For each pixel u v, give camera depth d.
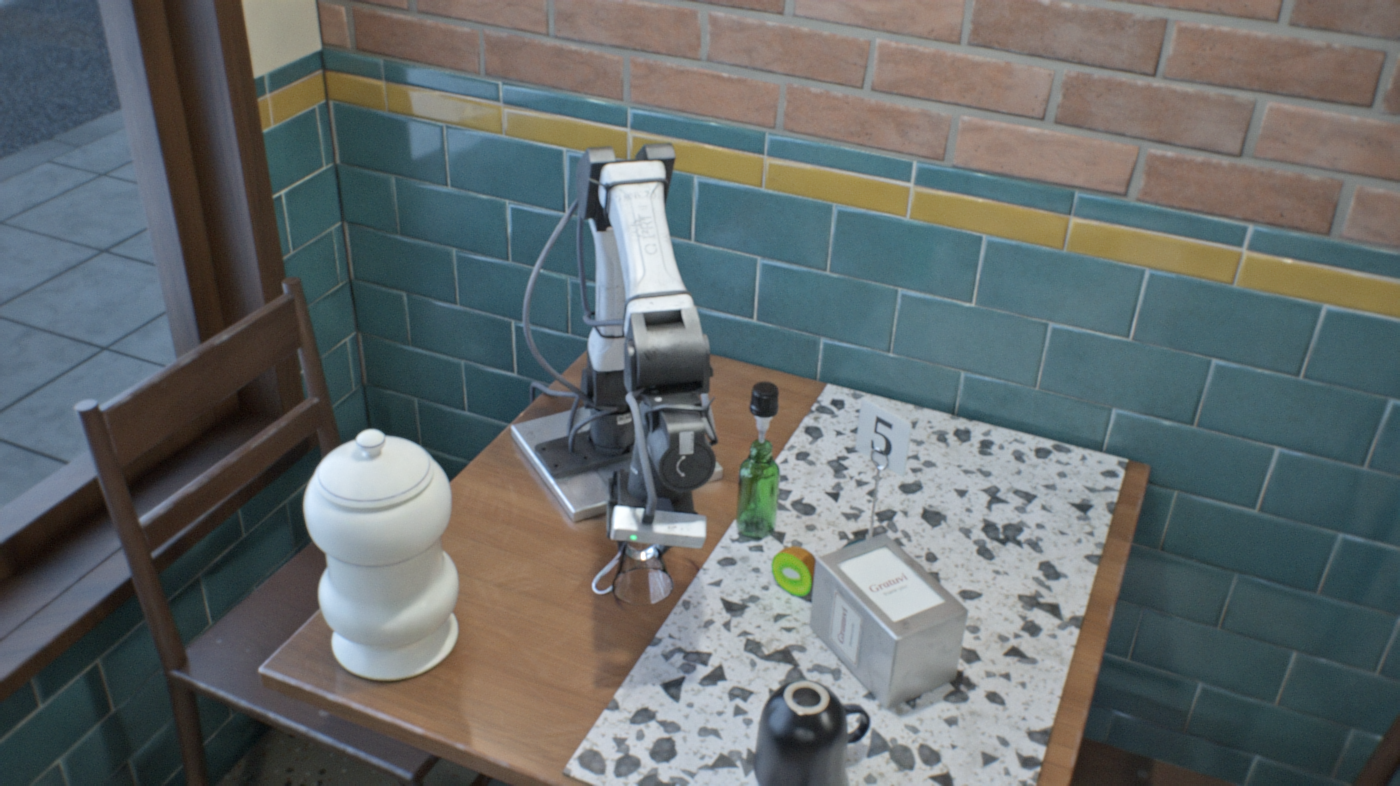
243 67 1.805
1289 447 1.633
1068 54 1.511
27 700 1.725
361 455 1.268
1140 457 1.724
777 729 1.194
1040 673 1.381
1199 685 1.865
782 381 1.862
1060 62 1.522
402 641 1.317
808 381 1.864
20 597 1.721
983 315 1.717
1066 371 1.707
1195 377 1.639
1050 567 1.528
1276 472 1.656
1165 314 1.614
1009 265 1.667
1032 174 1.597
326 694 1.329
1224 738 1.889
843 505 1.616
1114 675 1.915
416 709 1.315
